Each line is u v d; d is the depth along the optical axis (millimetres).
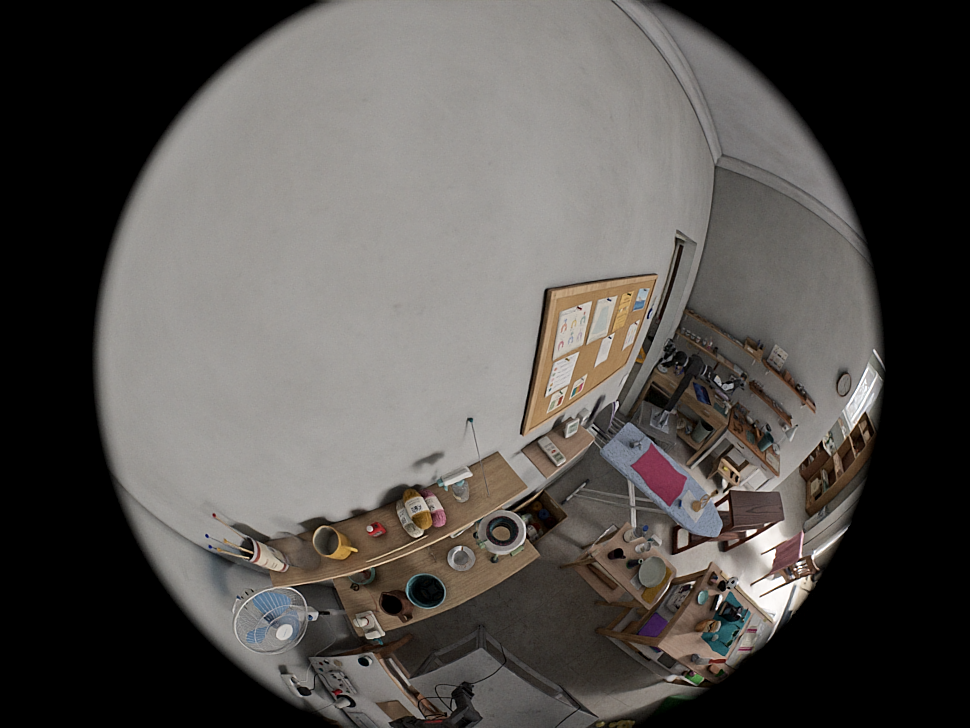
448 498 649
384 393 405
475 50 123
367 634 374
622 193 470
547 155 312
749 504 666
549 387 728
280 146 110
